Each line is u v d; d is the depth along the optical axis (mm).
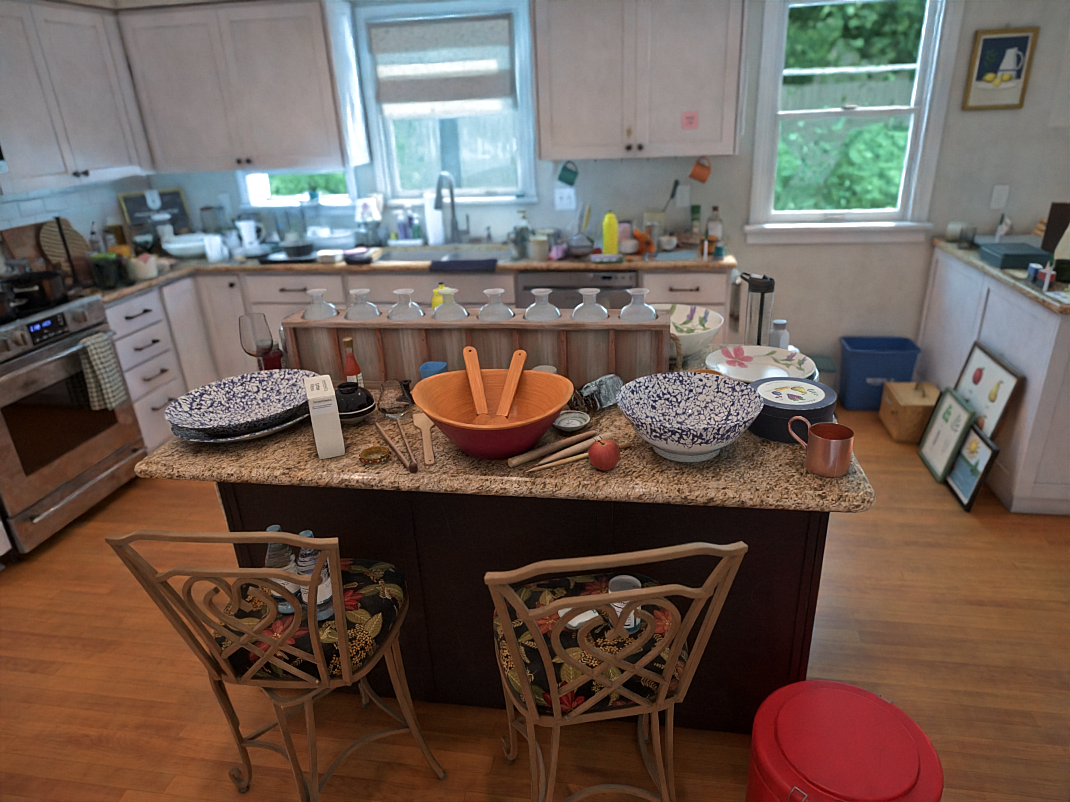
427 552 1878
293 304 3783
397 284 3635
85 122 3457
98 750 1993
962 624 2309
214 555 2859
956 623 2315
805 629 1770
